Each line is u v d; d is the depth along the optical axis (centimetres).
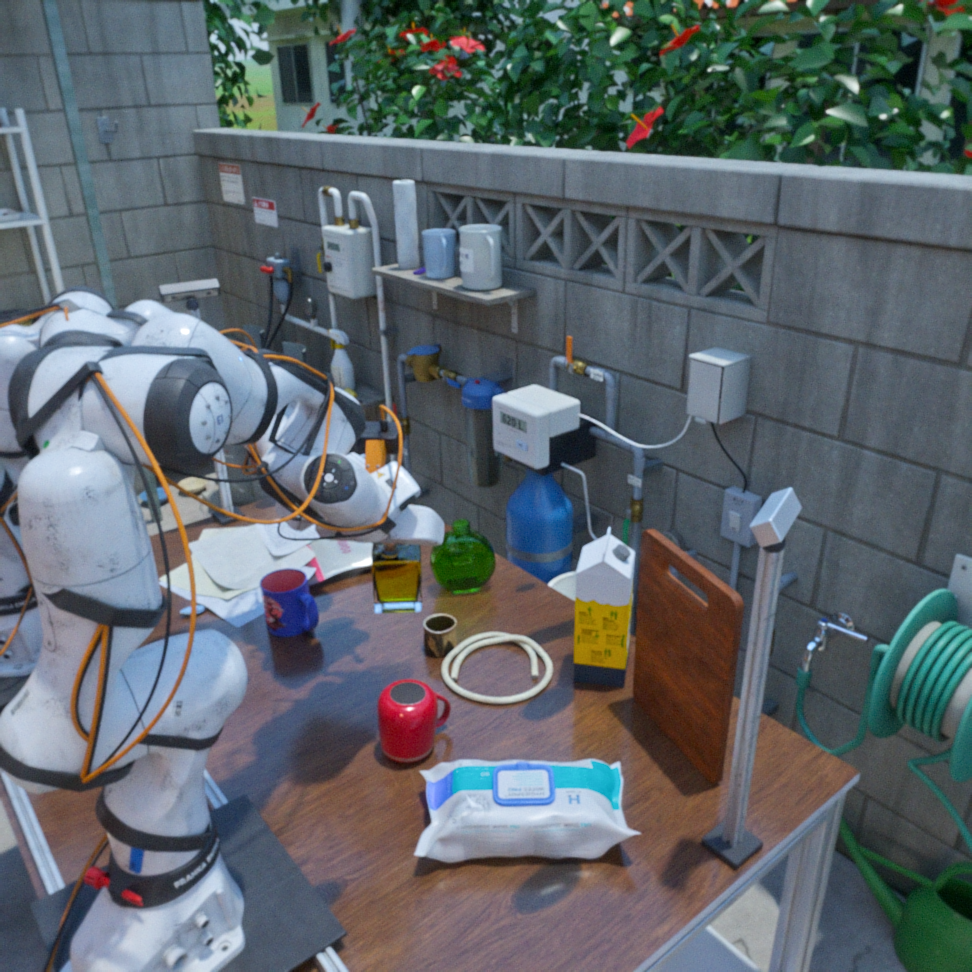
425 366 264.8
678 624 127.7
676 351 198.1
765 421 184.5
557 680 151.0
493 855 115.3
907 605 170.5
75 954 96.0
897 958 178.0
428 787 122.1
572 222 213.5
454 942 105.6
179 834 95.2
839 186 155.2
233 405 95.2
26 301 353.4
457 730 140.1
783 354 176.2
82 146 301.2
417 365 265.4
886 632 176.1
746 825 120.9
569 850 114.9
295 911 107.1
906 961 174.8
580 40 252.8
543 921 108.0
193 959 100.0
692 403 186.8
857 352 163.9
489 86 340.1
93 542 77.5
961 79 205.0
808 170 164.5
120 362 80.5
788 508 95.7
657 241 195.2
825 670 191.0
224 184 364.5
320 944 102.9
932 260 147.7
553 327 228.7
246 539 199.9
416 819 123.4
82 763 85.0
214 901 100.5
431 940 106.0
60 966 101.0
